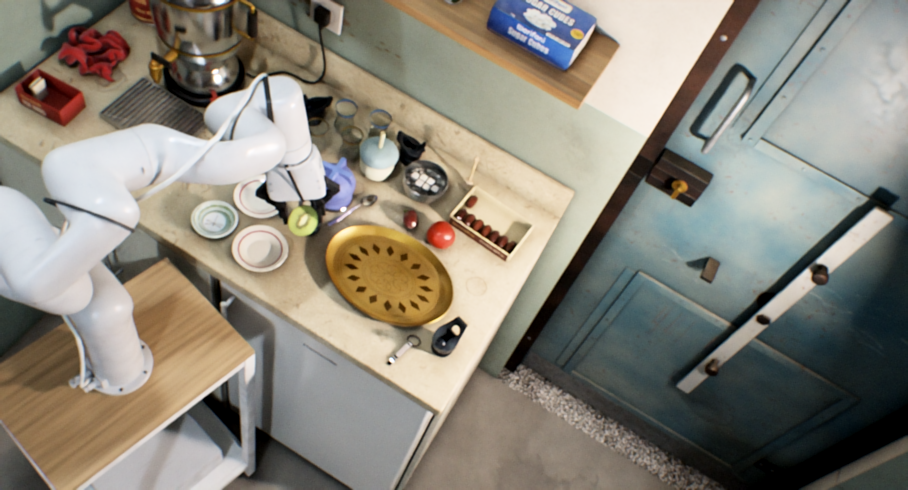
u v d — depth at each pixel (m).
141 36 1.969
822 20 1.387
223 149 1.138
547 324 2.468
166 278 1.694
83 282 1.240
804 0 1.382
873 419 2.035
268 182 1.379
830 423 2.129
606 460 2.596
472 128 1.880
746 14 1.404
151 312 1.647
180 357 1.609
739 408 2.276
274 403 2.143
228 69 1.881
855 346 1.889
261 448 2.394
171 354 1.608
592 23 1.446
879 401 1.979
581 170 1.799
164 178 1.138
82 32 1.922
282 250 1.713
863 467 2.061
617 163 1.730
